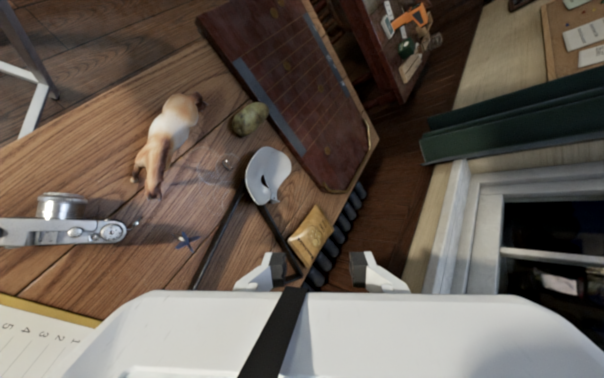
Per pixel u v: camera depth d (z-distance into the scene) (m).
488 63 1.167
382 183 0.996
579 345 0.074
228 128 0.505
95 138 0.357
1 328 0.284
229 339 0.086
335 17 1.279
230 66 0.503
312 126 0.651
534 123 0.604
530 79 0.888
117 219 0.369
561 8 1.090
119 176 0.374
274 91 0.567
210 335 0.088
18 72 0.696
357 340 0.081
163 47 1.085
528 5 1.361
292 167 0.623
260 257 0.540
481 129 0.689
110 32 0.954
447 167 0.824
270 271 0.142
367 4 0.970
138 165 0.316
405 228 0.733
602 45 0.763
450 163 0.829
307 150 0.631
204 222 0.459
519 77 0.937
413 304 0.094
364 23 1.037
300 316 0.093
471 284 0.594
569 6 1.049
